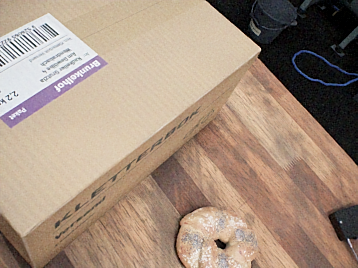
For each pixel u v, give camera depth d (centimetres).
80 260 34.3
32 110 25.5
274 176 46.7
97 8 32.7
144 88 29.6
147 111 28.5
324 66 203.1
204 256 35.6
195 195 41.7
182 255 36.3
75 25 30.8
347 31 231.2
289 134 51.4
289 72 190.6
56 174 23.6
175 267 36.7
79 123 26.1
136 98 28.9
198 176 43.1
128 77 29.7
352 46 223.7
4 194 22.0
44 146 24.4
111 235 36.4
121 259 35.5
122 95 28.6
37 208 22.2
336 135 176.8
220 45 35.4
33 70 27.2
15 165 23.1
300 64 197.1
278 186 46.0
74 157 24.6
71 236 32.9
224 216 38.5
